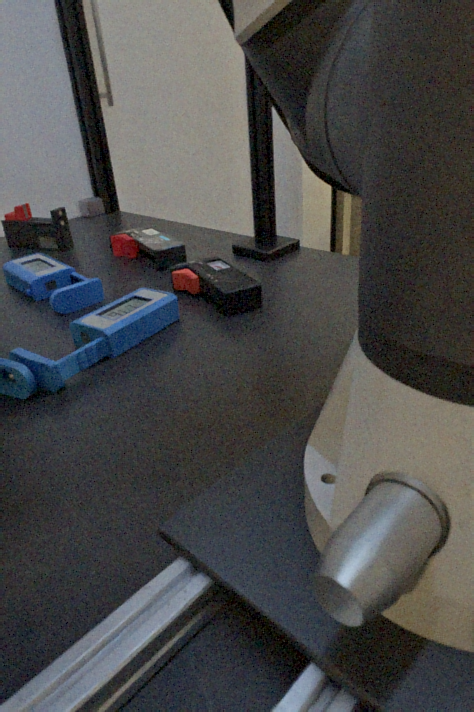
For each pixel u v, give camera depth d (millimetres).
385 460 163
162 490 274
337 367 373
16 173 766
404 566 137
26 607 218
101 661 175
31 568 236
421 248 134
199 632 203
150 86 1087
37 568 235
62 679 172
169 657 193
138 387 368
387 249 145
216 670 189
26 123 756
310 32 200
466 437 146
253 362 388
